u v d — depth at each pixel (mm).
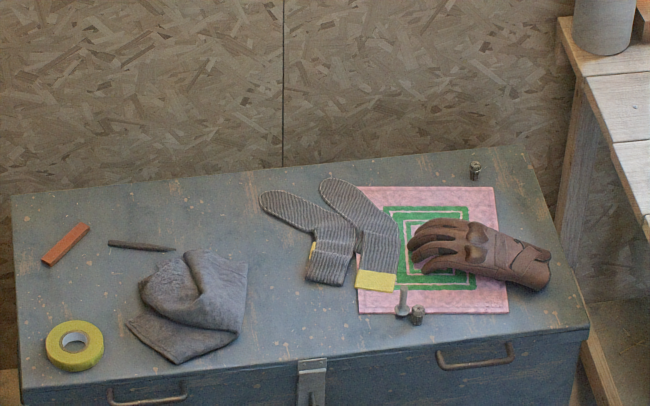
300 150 3004
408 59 2900
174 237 2732
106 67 2801
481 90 2977
